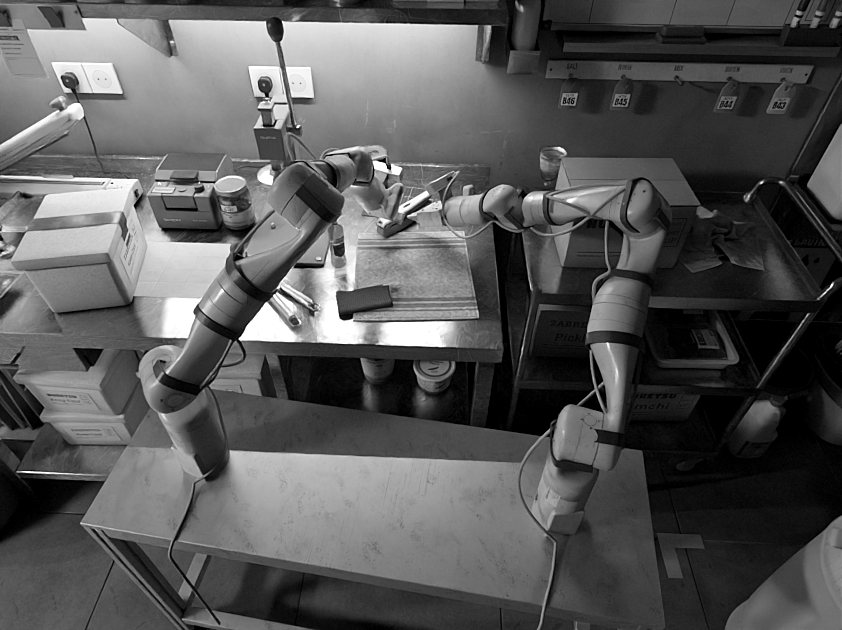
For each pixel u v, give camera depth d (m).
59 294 1.286
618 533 1.124
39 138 1.490
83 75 1.587
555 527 1.090
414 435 1.283
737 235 1.587
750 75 1.507
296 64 1.549
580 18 1.420
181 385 0.985
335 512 1.153
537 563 1.082
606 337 0.948
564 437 0.917
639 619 1.013
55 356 1.385
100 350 1.468
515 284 1.961
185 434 1.093
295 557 1.089
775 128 1.617
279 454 1.247
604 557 1.090
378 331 1.290
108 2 1.228
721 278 1.467
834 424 2.017
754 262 1.511
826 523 1.869
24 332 1.285
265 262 0.930
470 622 1.655
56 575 1.746
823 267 1.913
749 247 1.556
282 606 1.684
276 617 1.663
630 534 1.122
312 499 1.173
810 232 1.686
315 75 1.568
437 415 1.546
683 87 1.547
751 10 1.391
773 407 1.879
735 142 1.652
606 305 0.969
